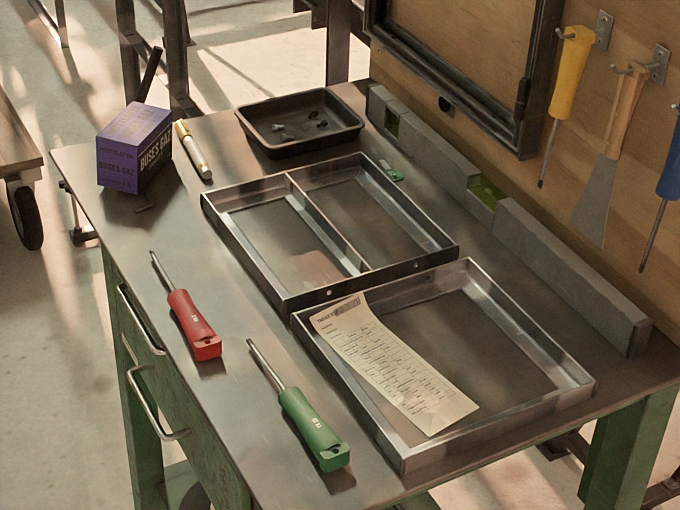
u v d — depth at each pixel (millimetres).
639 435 1242
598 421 1406
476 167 1385
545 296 1260
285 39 3730
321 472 1031
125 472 2145
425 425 1085
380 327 1203
